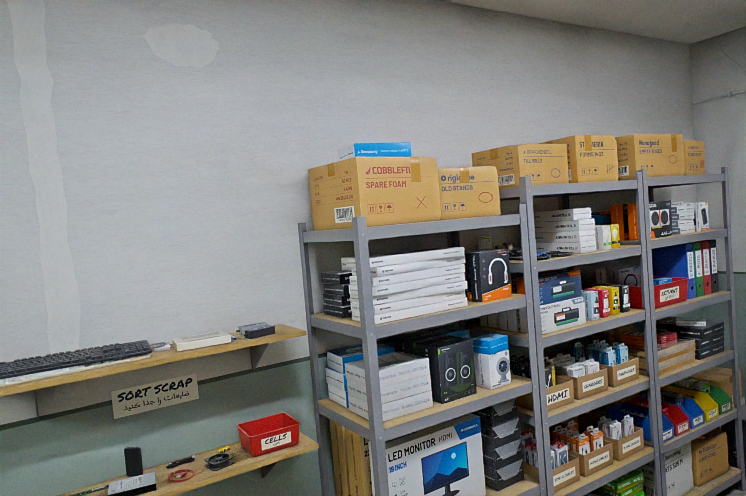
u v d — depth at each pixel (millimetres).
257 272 2284
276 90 2330
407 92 2692
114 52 2000
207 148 2175
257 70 2285
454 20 2851
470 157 2910
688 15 3381
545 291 2558
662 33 3697
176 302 2113
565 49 3311
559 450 2651
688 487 3218
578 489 2599
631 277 3184
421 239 2738
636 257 3692
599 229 2792
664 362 3051
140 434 2045
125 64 2019
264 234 2301
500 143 3027
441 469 2270
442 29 2809
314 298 2424
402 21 2676
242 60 2252
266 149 2306
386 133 2627
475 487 2371
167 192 2095
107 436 1987
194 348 1964
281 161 2341
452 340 2340
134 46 2036
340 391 2324
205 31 2172
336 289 2271
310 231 2289
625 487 2881
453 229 2196
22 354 1852
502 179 2617
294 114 2373
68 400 1922
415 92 2718
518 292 2608
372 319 1988
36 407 1789
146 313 2056
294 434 2135
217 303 2196
